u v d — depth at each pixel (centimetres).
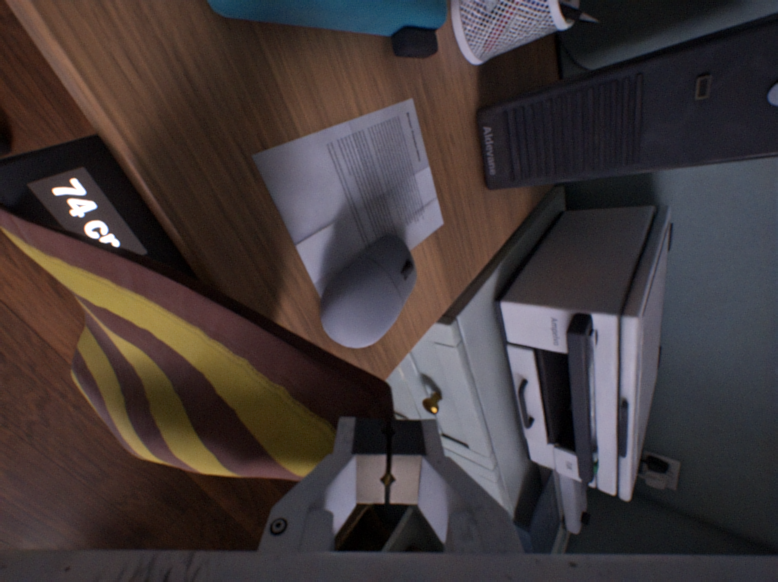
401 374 60.6
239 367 14.1
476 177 41.0
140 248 19.2
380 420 10.2
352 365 12.1
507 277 55.6
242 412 13.8
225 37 19.0
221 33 18.8
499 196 46.0
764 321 66.3
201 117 18.5
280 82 21.6
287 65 21.9
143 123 16.7
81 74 14.9
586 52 59.9
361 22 22.8
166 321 15.8
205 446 14.6
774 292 62.8
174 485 87.5
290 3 18.4
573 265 52.5
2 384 63.5
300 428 12.2
